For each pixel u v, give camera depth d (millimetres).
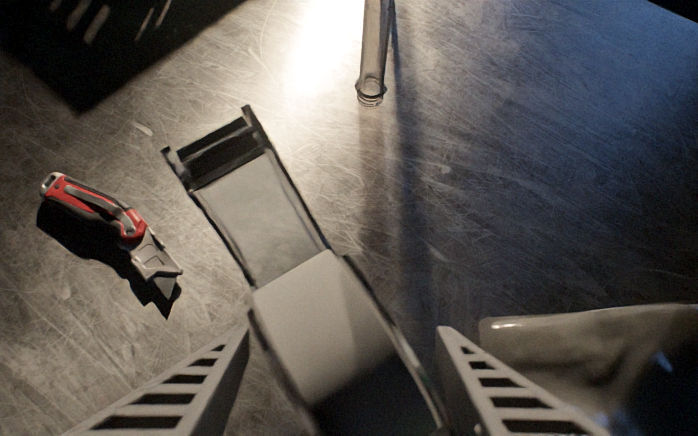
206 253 479
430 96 560
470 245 486
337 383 139
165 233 487
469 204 504
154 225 490
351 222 494
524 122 546
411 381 142
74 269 471
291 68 574
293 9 611
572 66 579
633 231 494
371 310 144
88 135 532
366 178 515
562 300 464
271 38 592
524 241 488
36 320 451
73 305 457
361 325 143
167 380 121
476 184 514
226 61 577
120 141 530
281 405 423
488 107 554
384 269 474
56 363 436
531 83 569
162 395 115
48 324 449
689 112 553
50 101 549
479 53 586
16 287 463
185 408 107
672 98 561
